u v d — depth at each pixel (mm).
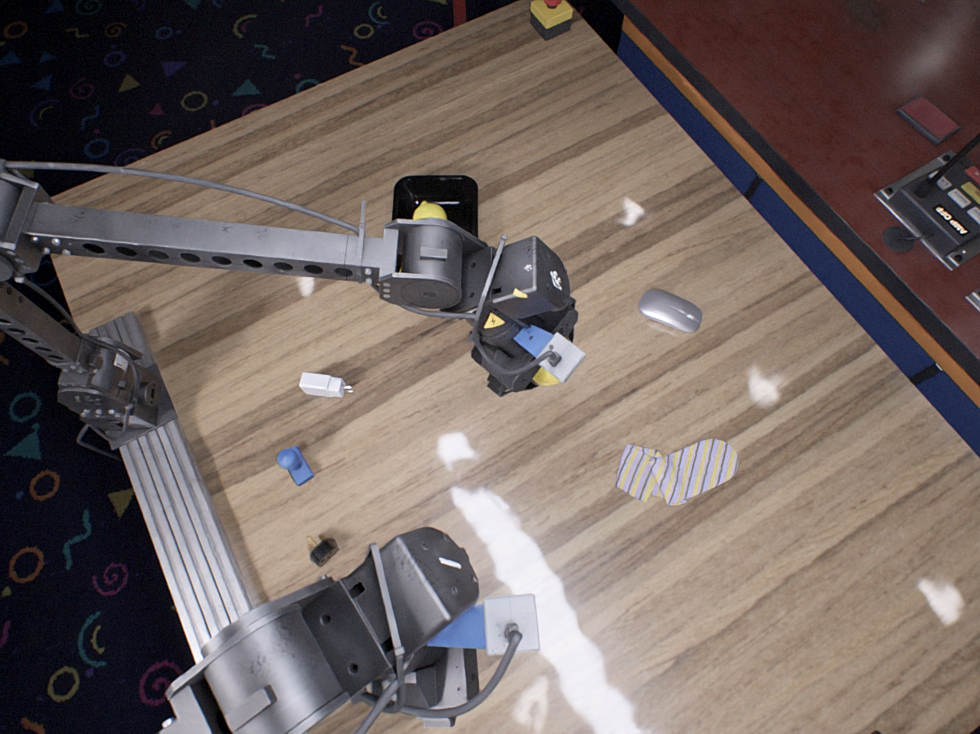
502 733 865
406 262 560
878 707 873
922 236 1131
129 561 1811
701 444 1016
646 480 992
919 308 1120
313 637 356
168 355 1090
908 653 899
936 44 1348
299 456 1000
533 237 578
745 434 1026
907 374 1259
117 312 1123
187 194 1222
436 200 1205
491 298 581
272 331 1106
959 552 951
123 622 1748
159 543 938
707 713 872
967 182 1169
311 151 1260
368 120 1290
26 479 1906
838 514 975
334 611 382
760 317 1108
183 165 1249
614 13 2656
